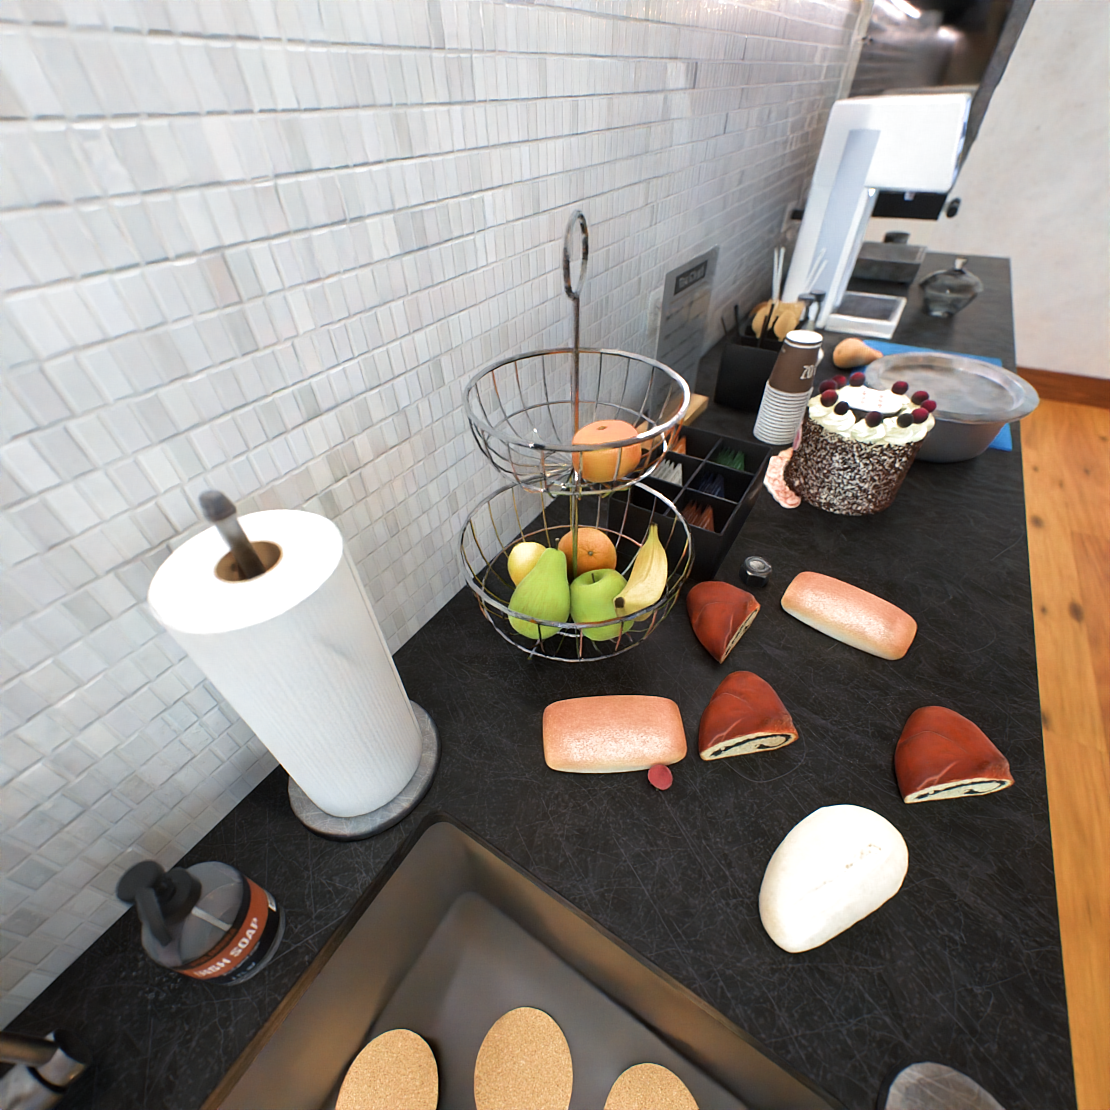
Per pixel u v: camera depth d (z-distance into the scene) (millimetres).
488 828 484
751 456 827
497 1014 561
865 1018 384
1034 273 2689
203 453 367
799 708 571
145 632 376
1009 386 913
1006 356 1270
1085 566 1951
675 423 394
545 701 583
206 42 295
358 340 442
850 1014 386
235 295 350
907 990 396
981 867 455
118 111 275
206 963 359
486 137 486
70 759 364
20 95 247
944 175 1144
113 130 276
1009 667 607
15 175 253
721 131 939
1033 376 2911
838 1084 360
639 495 787
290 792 502
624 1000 547
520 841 475
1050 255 2624
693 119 830
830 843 418
